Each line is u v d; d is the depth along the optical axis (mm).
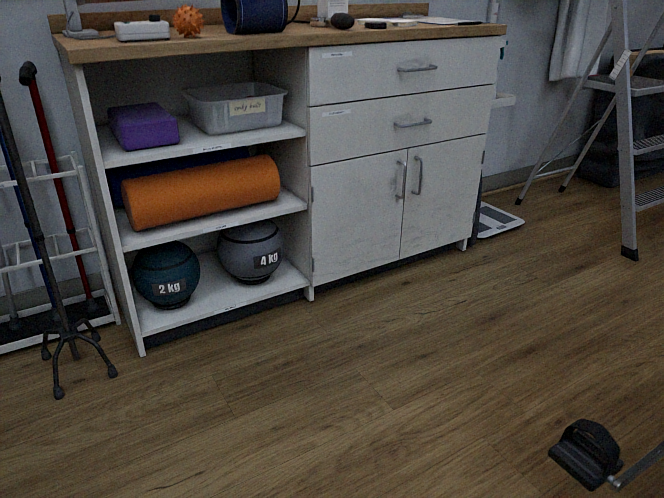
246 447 1240
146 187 1360
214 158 1620
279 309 1757
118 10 1465
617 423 1306
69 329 1420
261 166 1519
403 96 1586
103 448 1231
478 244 2190
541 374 1472
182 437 1265
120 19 1440
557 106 2709
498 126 2531
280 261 1693
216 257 1877
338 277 1774
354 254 1767
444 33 1555
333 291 1859
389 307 1771
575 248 2161
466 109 1752
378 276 1953
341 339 1614
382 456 1218
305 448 1239
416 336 1629
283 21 1324
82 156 1584
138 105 1438
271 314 1731
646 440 1256
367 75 1485
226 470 1181
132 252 1764
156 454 1218
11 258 1600
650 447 1236
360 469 1186
